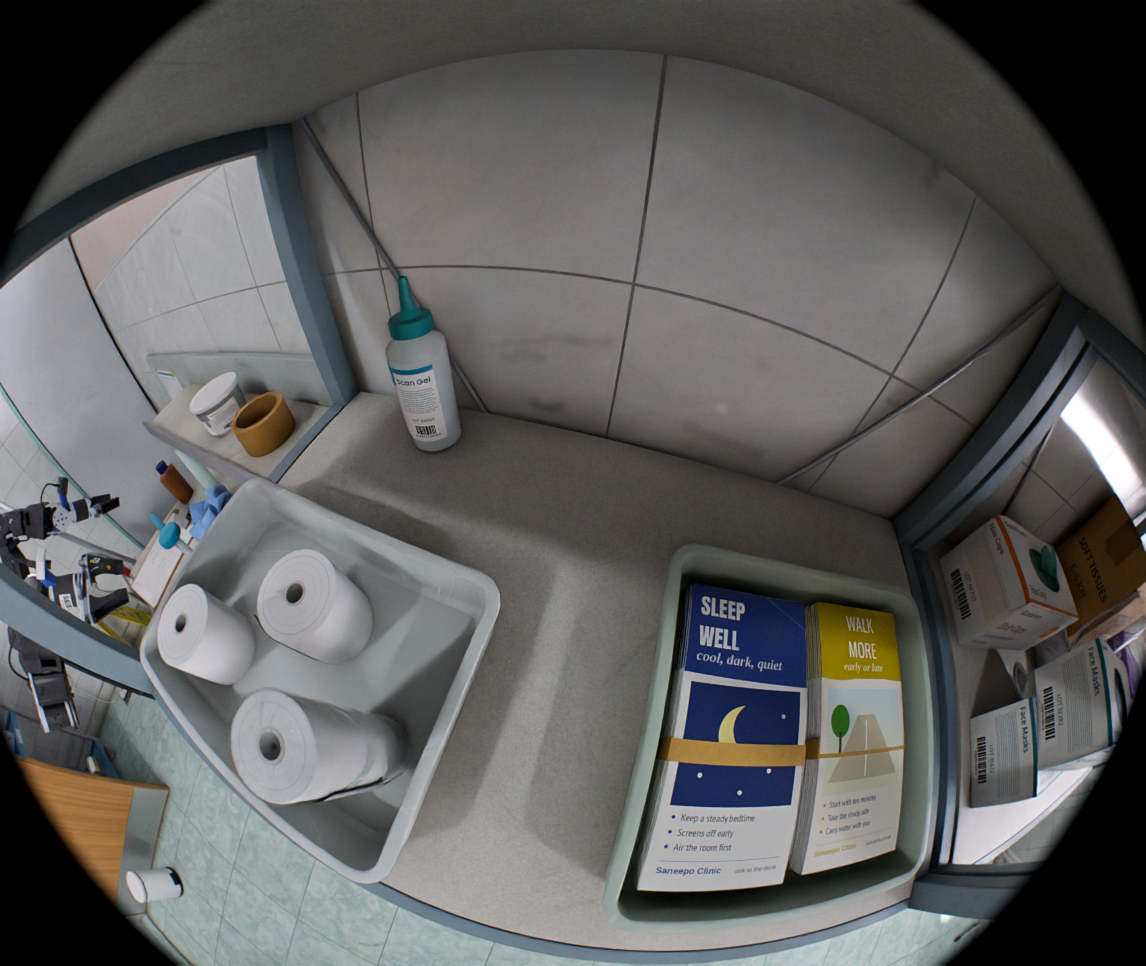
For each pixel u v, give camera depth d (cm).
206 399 34.9
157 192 15.7
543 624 23.8
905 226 12.0
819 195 13.8
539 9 5.5
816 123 9.9
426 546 27.1
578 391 33.8
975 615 19.1
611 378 31.6
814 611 22.1
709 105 11.8
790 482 34.1
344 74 8.6
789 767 14.7
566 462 33.7
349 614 18.9
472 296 28.3
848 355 21.7
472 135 16.6
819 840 10.9
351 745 11.0
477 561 26.6
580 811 15.7
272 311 33.5
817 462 29.9
